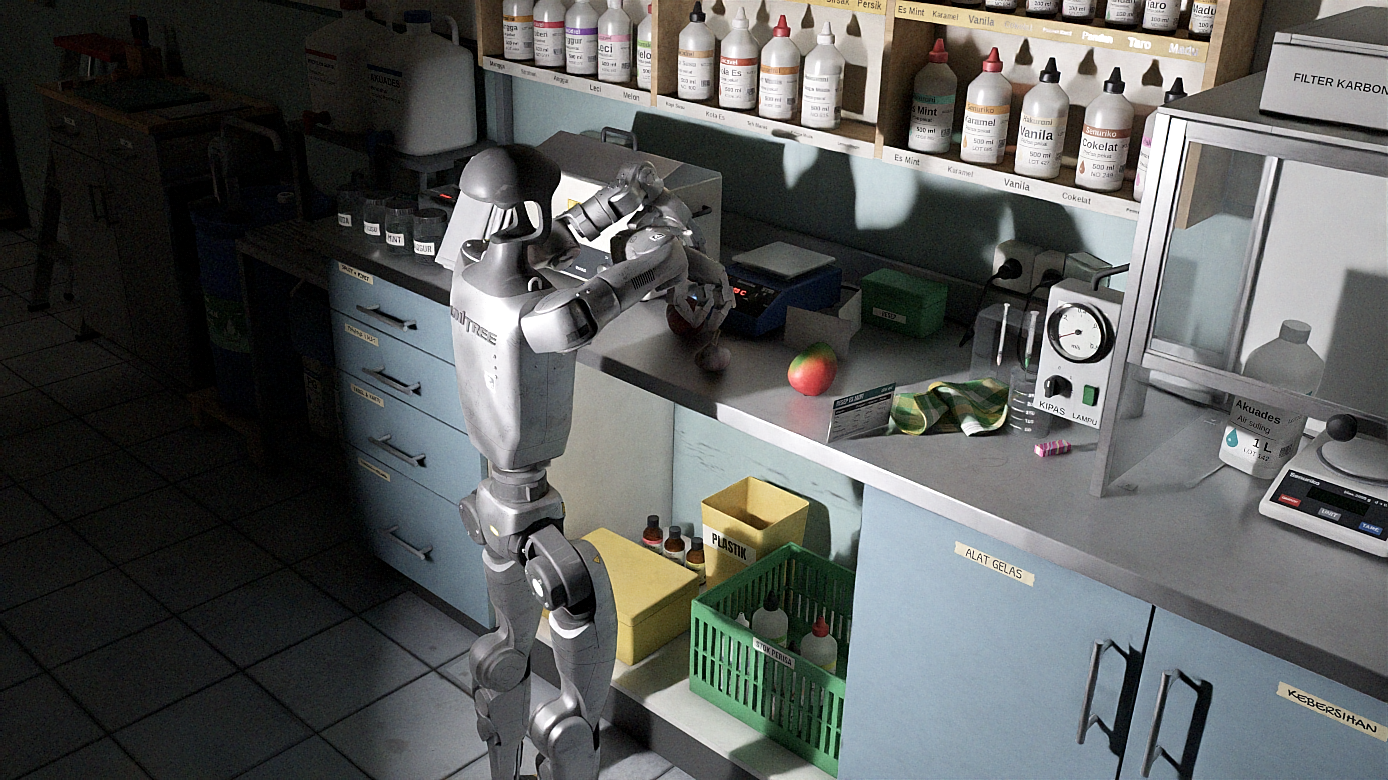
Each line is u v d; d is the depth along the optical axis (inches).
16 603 120.59
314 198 148.99
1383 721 59.05
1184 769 67.20
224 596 122.35
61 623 117.89
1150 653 66.49
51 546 129.66
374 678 111.61
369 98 127.04
